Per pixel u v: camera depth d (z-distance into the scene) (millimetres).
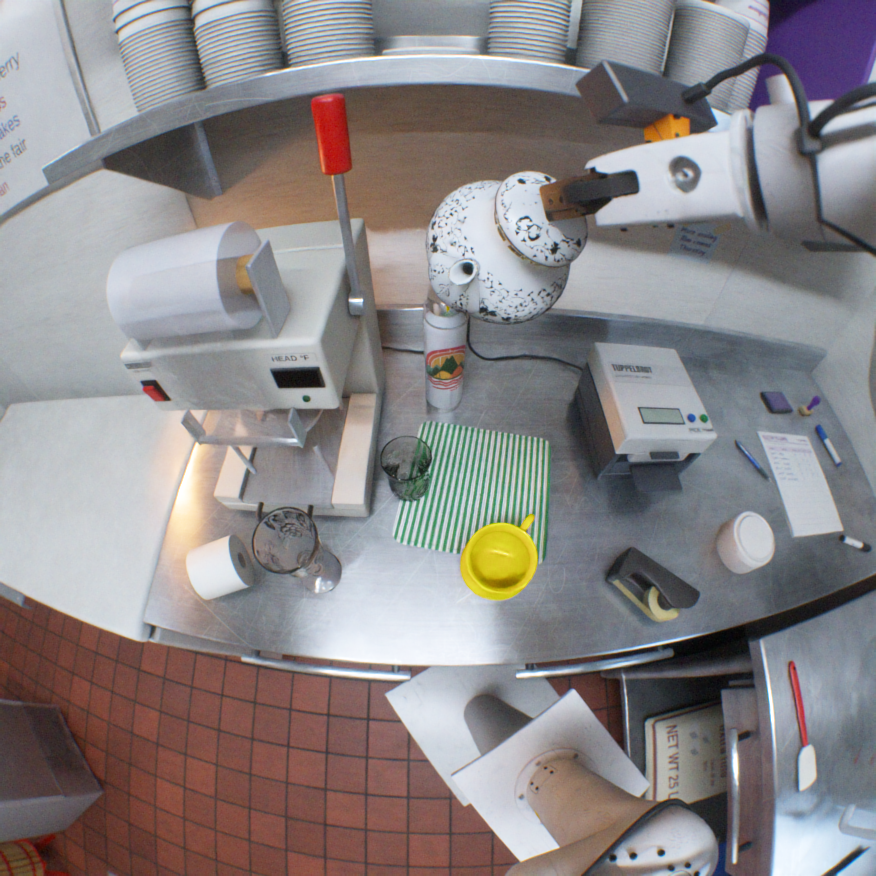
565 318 797
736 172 119
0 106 223
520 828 329
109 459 717
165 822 721
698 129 170
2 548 543
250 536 592
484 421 737
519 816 340
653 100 134
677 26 225
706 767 697
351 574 563
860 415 689
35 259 558
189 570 467
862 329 653
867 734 285
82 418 791
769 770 326
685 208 148
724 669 566
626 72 126
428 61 237
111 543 597
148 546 603
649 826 157
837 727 322
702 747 740
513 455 688
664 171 145
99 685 1010
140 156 338
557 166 537
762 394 795
